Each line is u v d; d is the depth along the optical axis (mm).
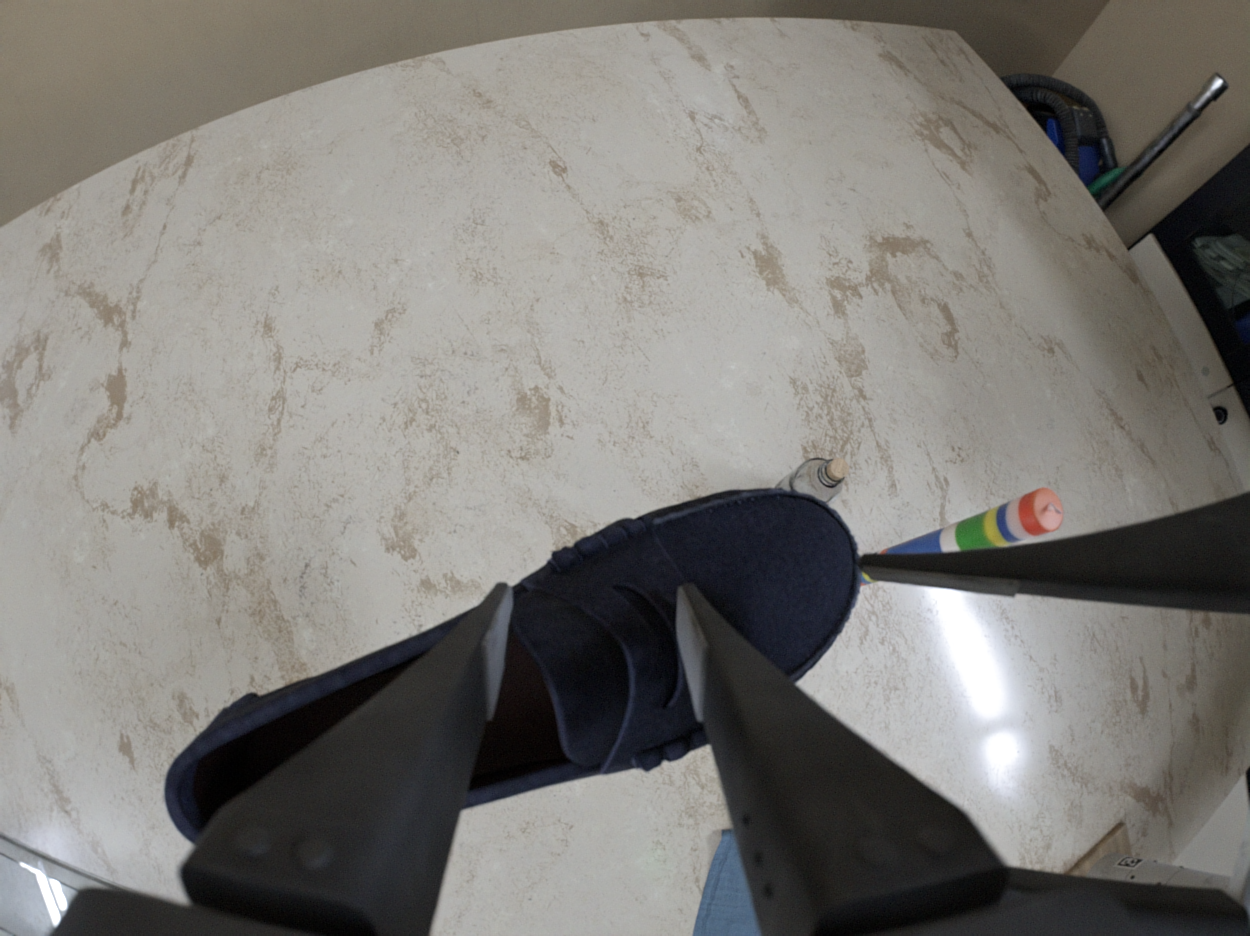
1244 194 759
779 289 583
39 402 458
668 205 600
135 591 425
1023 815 451
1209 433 627
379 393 504
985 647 497
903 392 566
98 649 404
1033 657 499
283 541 457
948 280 621
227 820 59
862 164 661
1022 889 99
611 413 522
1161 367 645
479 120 613
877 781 75
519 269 556
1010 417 576
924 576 144
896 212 643
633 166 612
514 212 576
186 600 430
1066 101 1198
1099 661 506
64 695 385
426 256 550
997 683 488
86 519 435
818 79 709
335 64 730
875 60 749
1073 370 611
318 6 625
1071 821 452
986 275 634
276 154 575
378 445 491
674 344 550
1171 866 352
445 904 388
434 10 711
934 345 589
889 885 55
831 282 595
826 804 71
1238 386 749
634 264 572
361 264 541
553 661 147
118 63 535
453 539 475
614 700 155
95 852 346
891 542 517
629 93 651
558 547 483
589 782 431
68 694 386
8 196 591
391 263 544
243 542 452
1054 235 683
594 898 403
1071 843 445
